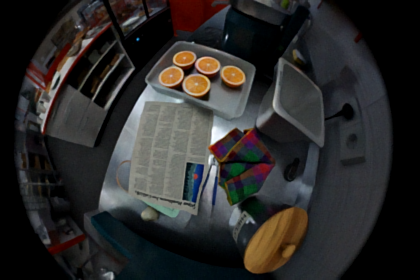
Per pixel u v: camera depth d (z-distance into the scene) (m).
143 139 0.302
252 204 0.233
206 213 0.274
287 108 0.321
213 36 0.368
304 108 0.251
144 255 0.152
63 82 0.383
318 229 0.144
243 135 0.301
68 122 0.598
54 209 0.484
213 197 0.264
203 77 0.303
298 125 0.168
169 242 0.251
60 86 0.366
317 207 0.190
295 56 0.391
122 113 1.252
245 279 0.146
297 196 0.284
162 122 0.313
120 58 0.956
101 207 0.254
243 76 0.311
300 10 0.094
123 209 0.262
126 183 0.278
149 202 0.269
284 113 0.170
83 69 0.587
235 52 0.314
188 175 0.288
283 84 0.259
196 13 1.056
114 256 0.136
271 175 0.298
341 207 0.107
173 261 0.172
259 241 0.136
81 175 1.061
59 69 0.367
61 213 0.633
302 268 0.098
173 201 0.273
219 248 0.253
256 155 0.268
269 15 0.148
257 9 0.145
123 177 0.281
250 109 0.332
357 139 0.098
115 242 0.139
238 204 0.277
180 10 1.038
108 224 0.172
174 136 0.306
